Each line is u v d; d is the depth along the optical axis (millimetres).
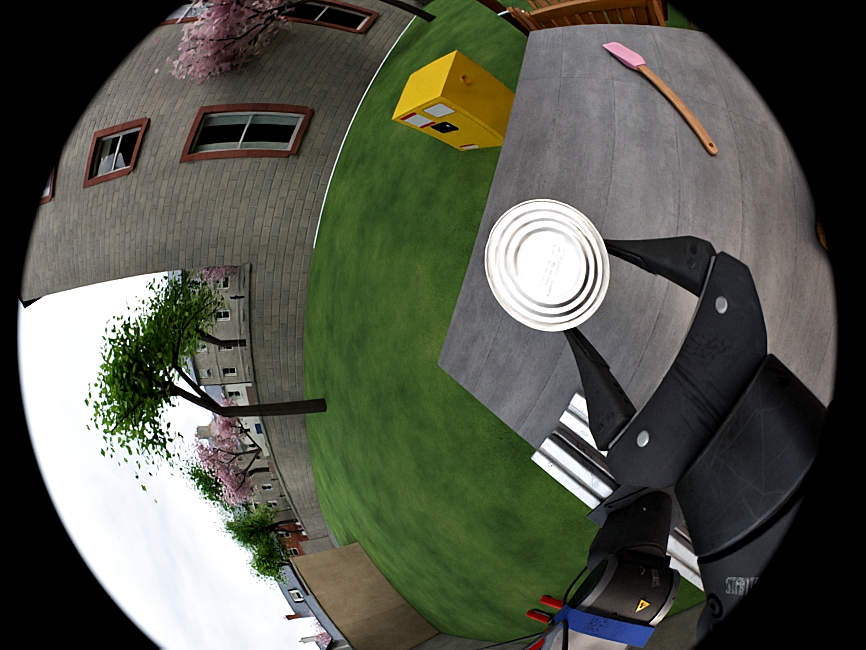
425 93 725
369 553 3736
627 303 201
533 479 1067
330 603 2162
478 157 1216
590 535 709
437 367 1633
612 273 212
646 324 182
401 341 1940
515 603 932
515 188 298
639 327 190
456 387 1507
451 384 1540
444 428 1608
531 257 127
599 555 99
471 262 379
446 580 1665
